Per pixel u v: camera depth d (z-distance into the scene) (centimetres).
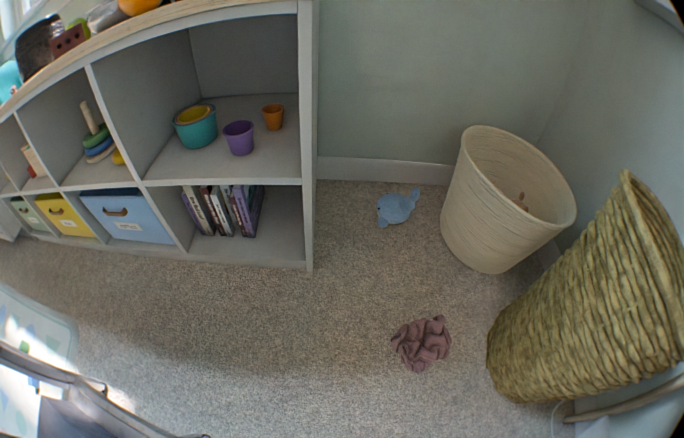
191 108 45.5
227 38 49.6
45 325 44.4
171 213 52.9
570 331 24.3
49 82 20.5
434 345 50.9
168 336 52.7
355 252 70.8
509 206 44.6
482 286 63.2
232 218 62.6
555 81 49.5
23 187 41.6
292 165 42.7
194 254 61.3
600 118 36.8
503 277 64.7
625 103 25.1
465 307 59.5
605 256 19.9
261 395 46.2
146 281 61.9
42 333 42.2
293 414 43.8
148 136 41.2
